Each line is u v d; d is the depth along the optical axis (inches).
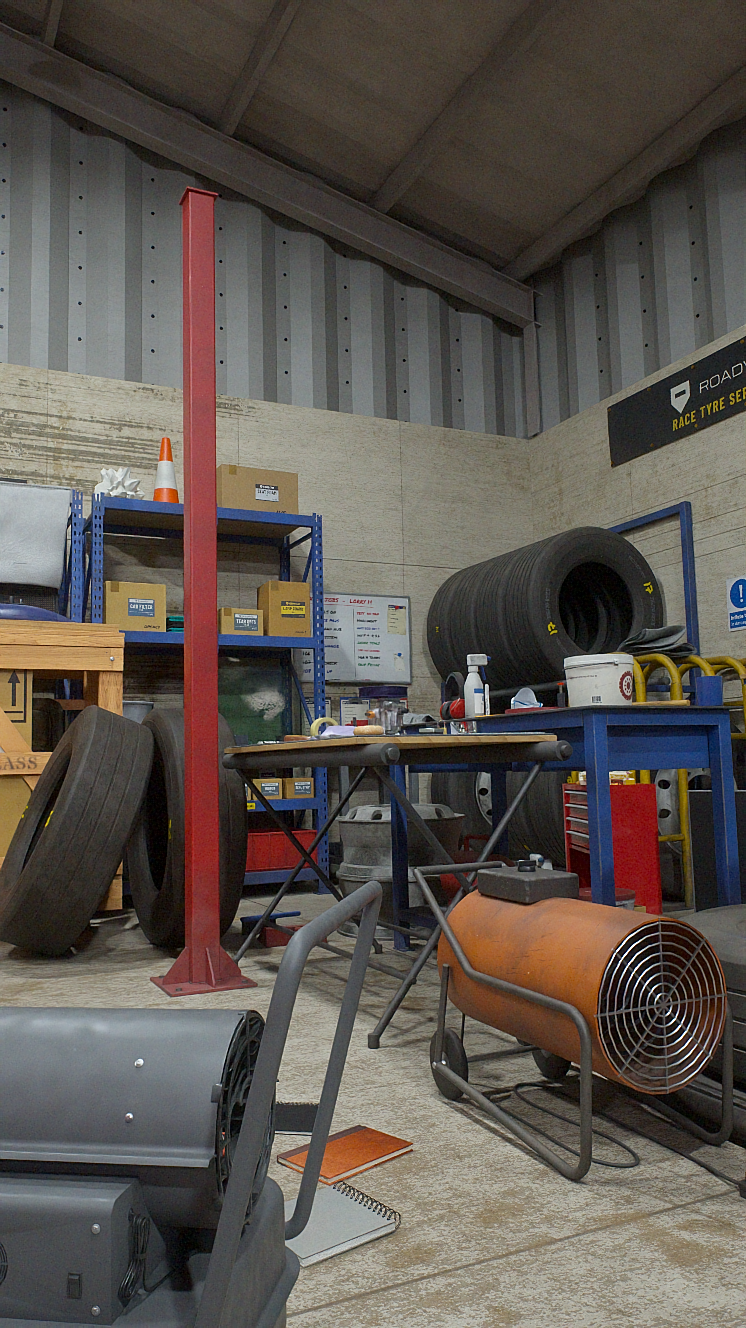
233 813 154.04
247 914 197.92
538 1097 85.74
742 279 228.55
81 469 239.32
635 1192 66.45
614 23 213.63
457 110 237.76
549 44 220.49
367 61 235.74
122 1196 34.54
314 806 228.71
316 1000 123.42
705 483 232.49
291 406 265.54
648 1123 79.00
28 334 239.15
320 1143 46.23
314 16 227.00
